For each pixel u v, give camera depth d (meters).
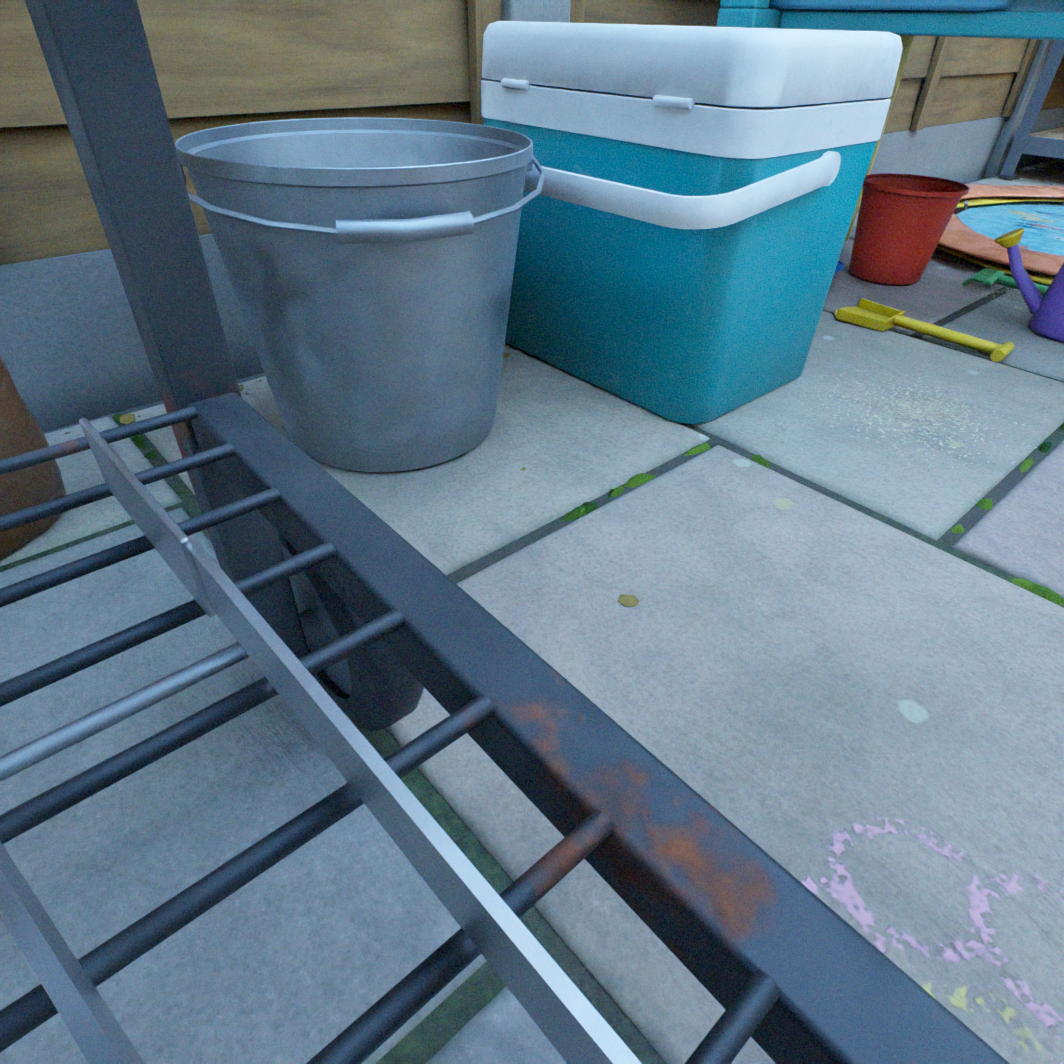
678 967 0.304
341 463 0.620
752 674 0.443
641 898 0.126
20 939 0.085
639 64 0.578
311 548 0.183
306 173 0.440
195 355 0.252
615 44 0.589
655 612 0.488
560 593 0.502
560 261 0.744
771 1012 0.107
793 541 0.559
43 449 0.220
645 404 0.735
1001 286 1.145
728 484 0.627
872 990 0.105
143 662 0.439
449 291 0.526
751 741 0.401
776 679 0.440
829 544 0.557
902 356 0.879
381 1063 0.277
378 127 0.665
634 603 0.493
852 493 0.619
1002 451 0.686
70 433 0.674
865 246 1.115
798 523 0.580
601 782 0.133
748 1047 0.280
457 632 0.165
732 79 0.525
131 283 0.234
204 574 0.147
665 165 0.597
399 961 0.305
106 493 0.204
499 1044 0.280
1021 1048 0.282
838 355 0.878
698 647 0.461
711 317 0.638
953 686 0.439
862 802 0.371
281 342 0.547
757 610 0.492
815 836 0.355
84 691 0.420
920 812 0.367
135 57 0.200
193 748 0.389
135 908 0.320
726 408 0.728
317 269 0.488
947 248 1.272
